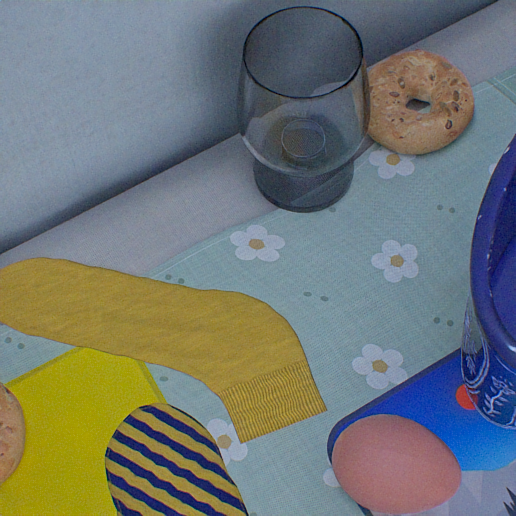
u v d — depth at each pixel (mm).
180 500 643
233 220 744
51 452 661
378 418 617
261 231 737
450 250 730
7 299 713
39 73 625
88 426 669
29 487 650
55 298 712
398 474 594
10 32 584
